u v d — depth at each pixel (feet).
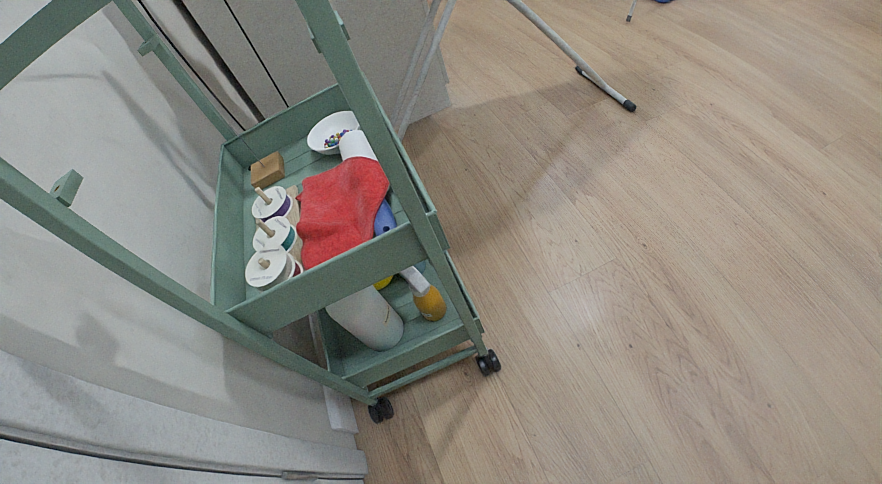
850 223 2.303
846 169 2.545
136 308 1.215
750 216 2.615
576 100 3.875
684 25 4.235
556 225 3.075
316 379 1.847
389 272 1.484
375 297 2.053
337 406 2.434
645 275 2.626
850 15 3.623
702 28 4.117
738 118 3.175
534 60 4.498
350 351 2.463
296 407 2.013
